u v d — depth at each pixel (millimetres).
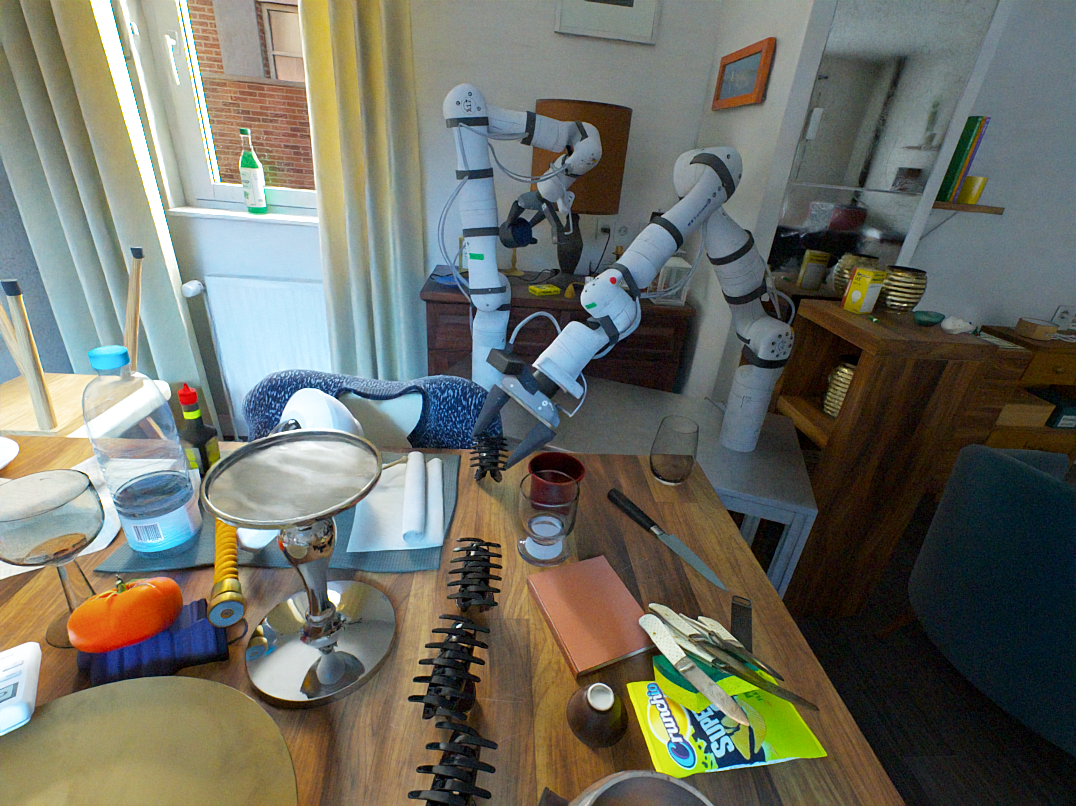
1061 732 1081
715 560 730
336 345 1849
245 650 542
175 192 1863
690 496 866
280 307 1930
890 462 1349
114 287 1714
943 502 1355
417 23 1647
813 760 491
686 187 915
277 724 478
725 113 1634
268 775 408
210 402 1998
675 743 463
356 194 1665
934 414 1290
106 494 732
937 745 1275
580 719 493
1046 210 2093
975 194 1882
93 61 1475
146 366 1881
